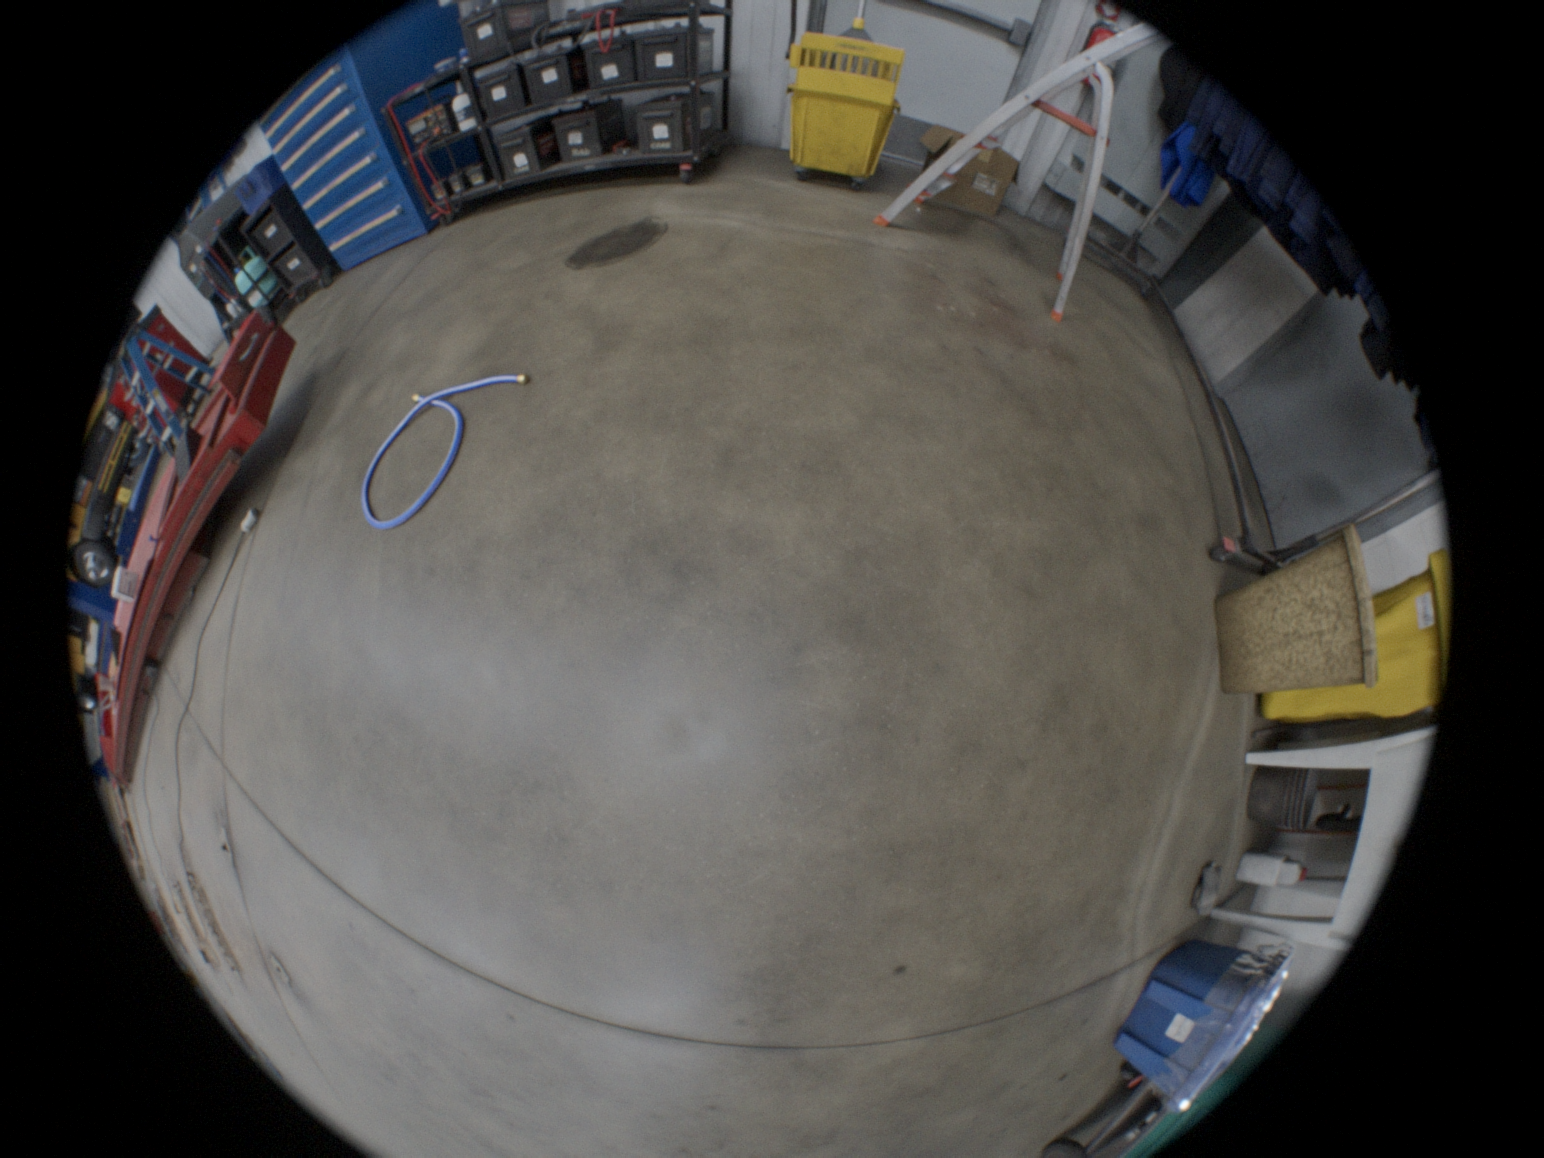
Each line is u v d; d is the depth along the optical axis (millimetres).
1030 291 878
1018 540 631
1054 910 461
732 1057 377
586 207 897
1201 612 628
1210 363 940
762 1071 367
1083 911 455
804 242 836
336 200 478
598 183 968
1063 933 444
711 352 699
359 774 459
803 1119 316
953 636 582
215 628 466
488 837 465
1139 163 473
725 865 484
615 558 586
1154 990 314
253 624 494
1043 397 736
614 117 740
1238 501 594
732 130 1049
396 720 495
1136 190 617
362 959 329
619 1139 256
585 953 426
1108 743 544
